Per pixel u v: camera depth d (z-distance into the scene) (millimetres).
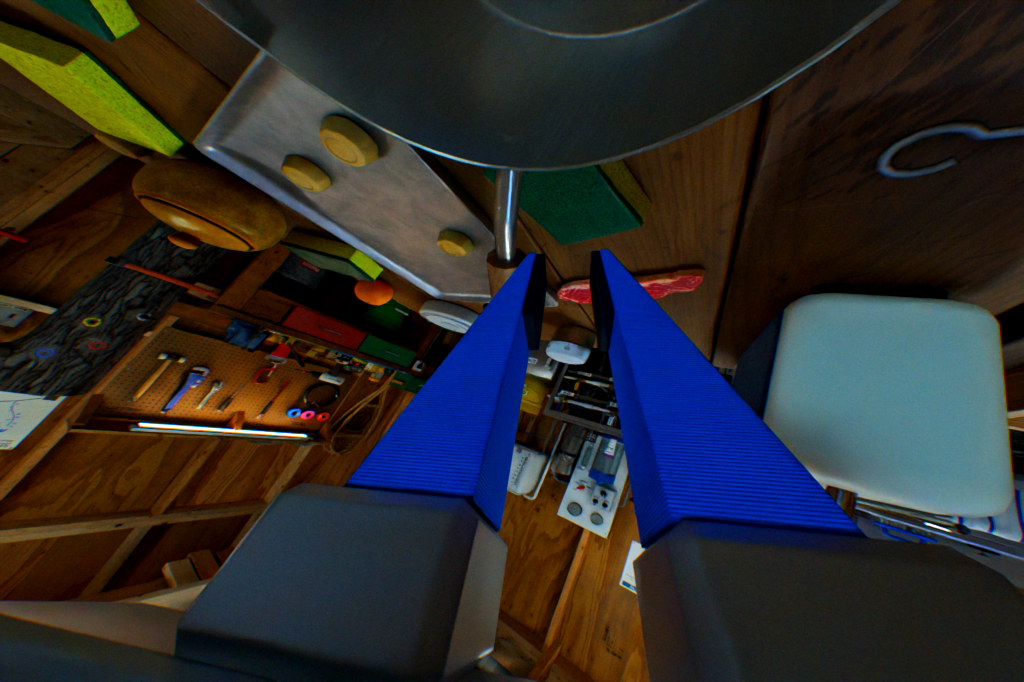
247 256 1813
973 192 125
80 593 1662
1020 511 860
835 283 199
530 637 1716
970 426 137
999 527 864
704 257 214
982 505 127
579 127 91
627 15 100
